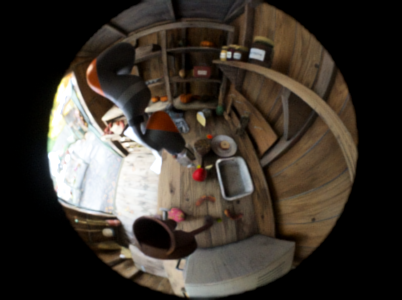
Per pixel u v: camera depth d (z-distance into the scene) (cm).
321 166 9.2
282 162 28.9
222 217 34.2
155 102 100.5
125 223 63.3
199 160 54.6
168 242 9.3
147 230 10.4
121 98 17.0
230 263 8.3
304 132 16.6
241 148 56.2
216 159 55.7
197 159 55.0
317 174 10.3
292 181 21.6
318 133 11.0
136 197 98.6
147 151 144.9
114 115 73.0
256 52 13.7
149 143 28.2
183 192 42.0
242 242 20.8
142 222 10.1
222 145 58.5
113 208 71.7
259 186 35.4
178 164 52.1
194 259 12.5
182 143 37.3
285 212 19.6
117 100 16.9
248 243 18.2
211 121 79.0
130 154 145.9
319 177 9.2
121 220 63.8
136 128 24.2
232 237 26.2
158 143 30.2
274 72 9.1
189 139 64.6
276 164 32.7
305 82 10.8
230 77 51.5
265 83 32.8
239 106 54.0
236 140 63.5
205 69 65.7
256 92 42.5
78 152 107.8
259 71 12.9
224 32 43.1
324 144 8.7
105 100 73.5
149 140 28.2
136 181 115.3
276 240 11.0
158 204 36.1
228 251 16.2
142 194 104.1
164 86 103.8
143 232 9.1
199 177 40.8
